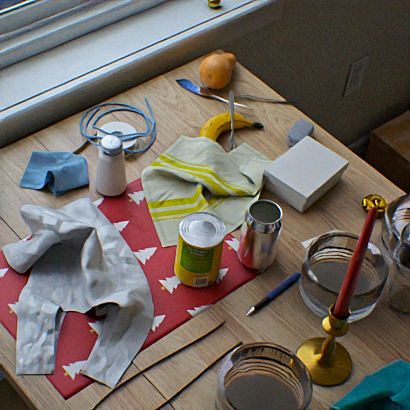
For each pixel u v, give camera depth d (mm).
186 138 1759
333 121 2643
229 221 1625
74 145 1722
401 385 1395
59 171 1608
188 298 1500
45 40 1807
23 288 1473
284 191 1659
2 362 1382
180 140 1757
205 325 1466
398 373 1420
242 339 1454
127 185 1663
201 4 1991
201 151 1708
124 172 1619
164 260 1549
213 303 1498
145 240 1577
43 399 1346
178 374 1398
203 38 1964
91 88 1813
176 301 1493
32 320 1428
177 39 1896
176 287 1513
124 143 1704
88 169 1682
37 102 1718
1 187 1629
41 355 1393
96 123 1770
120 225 1595
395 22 2536
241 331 1465
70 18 1853
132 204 1632
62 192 1630
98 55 1833
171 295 1500
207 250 1450
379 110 2810
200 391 1381
